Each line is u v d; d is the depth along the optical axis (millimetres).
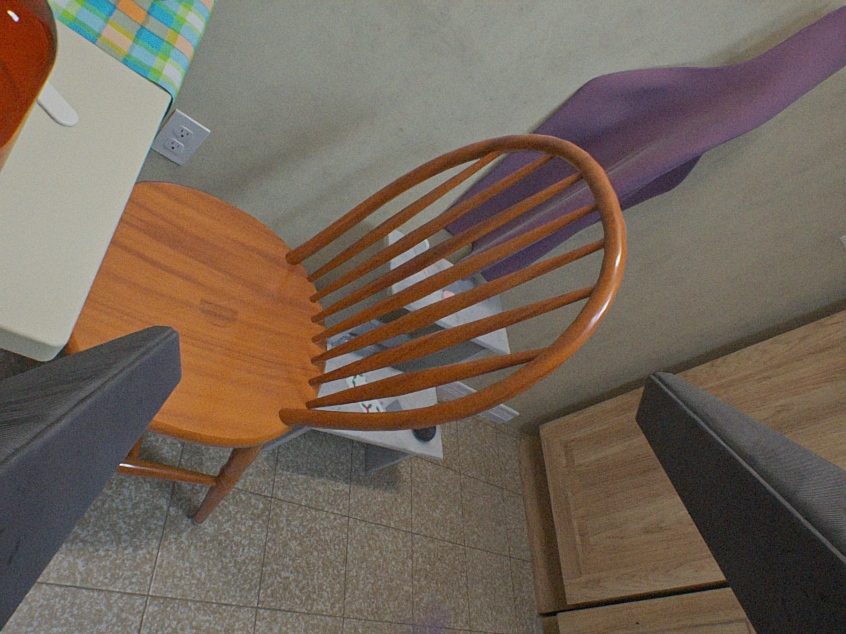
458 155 890
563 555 1742
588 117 1015
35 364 1022
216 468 1197
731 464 84
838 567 63
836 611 62
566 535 1763
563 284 1449
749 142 1094
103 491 1015
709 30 909
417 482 1641
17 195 376
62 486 74
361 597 1326
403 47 923
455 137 1070
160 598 1007
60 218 392
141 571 1004
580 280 1437
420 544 1542
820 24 853
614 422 1817
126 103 481
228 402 778
